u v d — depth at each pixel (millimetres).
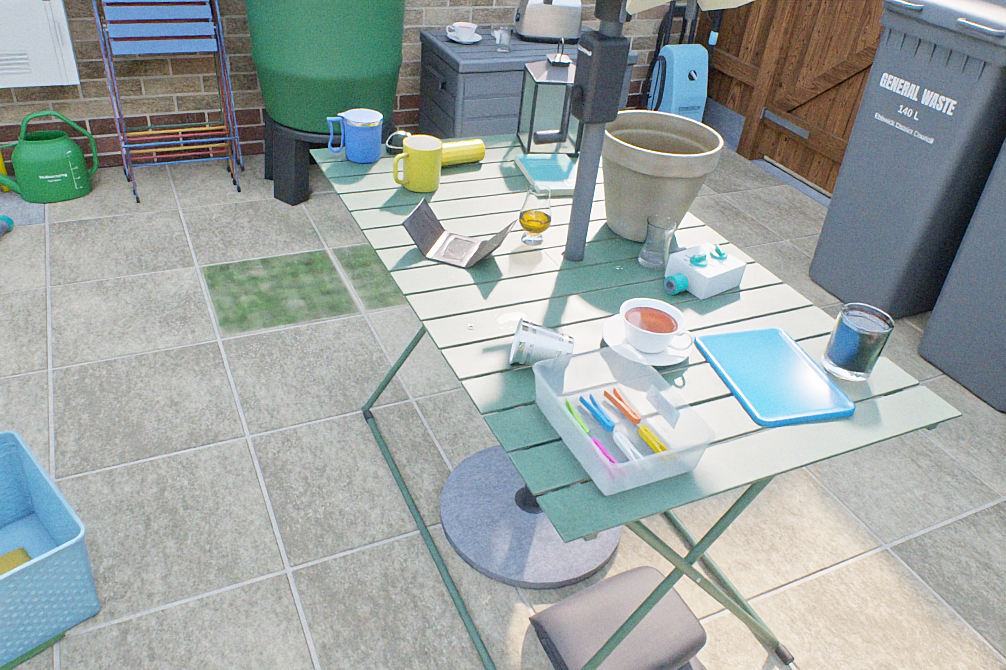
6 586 1440
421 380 2380
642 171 1489
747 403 1204
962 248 2501
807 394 1238
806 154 3800
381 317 2634
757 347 1335
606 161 1558
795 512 2070
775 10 3772
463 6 3655
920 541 2027
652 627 1584
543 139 1353
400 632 1678
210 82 3365
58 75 2908
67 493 1905
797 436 1162
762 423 1176
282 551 1828
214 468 2014
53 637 1589
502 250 1539
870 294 2850
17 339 2367
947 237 2710
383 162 1830
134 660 1574
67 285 2624
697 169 1491
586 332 1333
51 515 1693
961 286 2527
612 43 1284
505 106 3378
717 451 1117
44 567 1481
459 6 3647
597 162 1422
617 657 1551
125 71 3201
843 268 2938
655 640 1561
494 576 1794
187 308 2578
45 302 2534
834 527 2039
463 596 1766
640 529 1180
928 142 2527
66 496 1897
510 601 1766
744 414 1192
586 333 1330
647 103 4423
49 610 1545
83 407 2154
